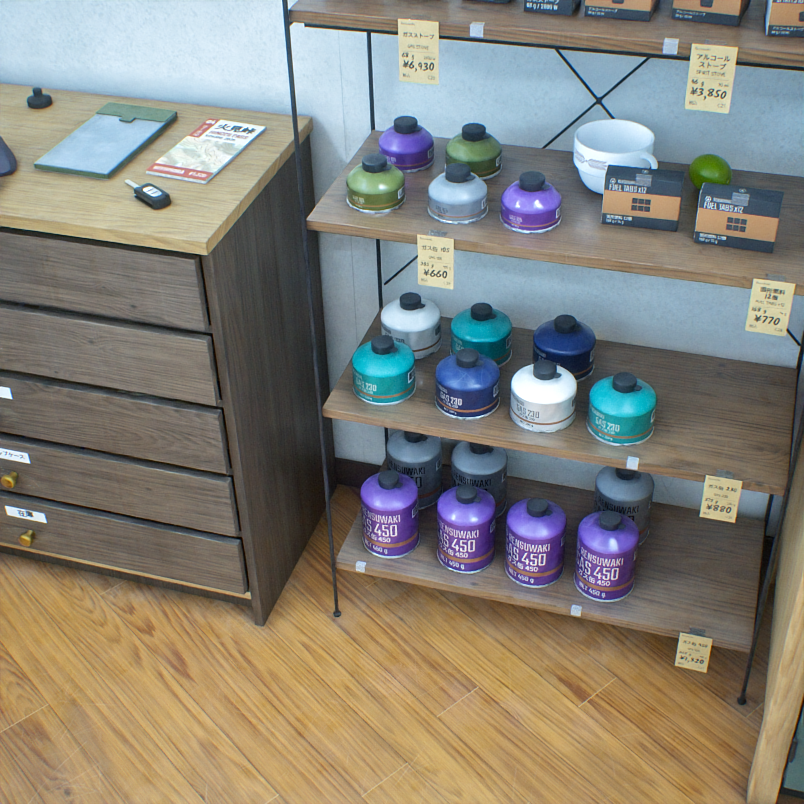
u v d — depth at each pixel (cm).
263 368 211.7
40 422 215.0
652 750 208.7
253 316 203.5
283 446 227.9
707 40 151.4
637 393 193.5
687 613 214.7
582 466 243.2
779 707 184.5
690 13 156.1
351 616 234.9
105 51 219.2
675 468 190.8
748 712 214.5
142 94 222.3
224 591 230.7
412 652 227.4
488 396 200.4
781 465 190.7
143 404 204.5
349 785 204.8
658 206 175.9
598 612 215.4
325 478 214.0
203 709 218.2
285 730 214.1
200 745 212.1
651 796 201.6
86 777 207.5
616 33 154.0
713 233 173.2
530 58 196.2
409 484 223.9
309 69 209.2
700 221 172.8
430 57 161.8
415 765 207.6
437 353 217.3
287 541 238.9
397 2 165.1
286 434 228.4
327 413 205.8
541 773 205.7
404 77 164.5
